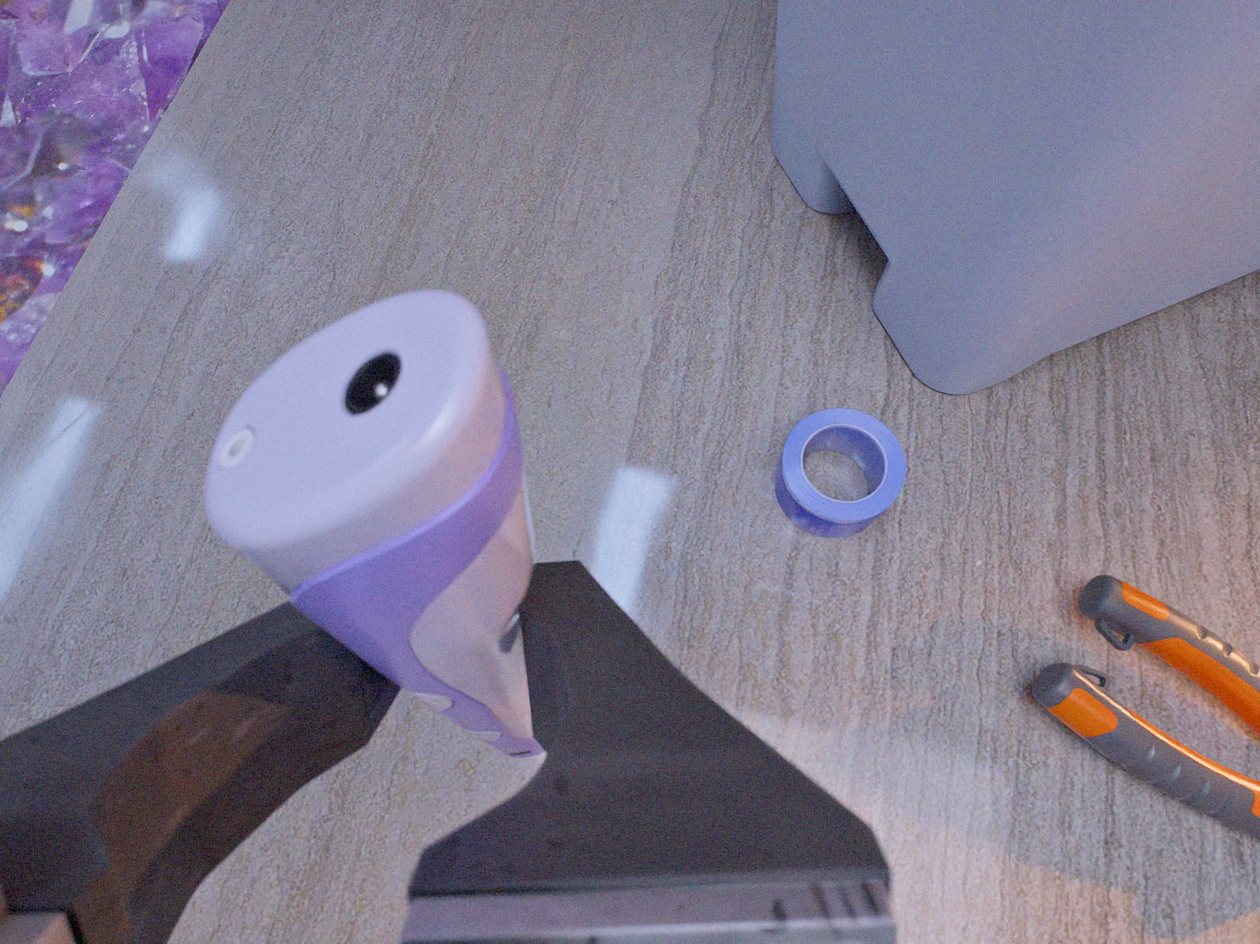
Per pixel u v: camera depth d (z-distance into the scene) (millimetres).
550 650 106
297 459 73
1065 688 266
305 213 416
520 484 85
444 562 81
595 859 61
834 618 311
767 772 70
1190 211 225
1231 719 285
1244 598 300
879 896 56
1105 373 342
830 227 384
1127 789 279
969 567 314
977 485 327
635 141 416
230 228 416
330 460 71
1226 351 341
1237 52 157
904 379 349
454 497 73
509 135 425
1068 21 184
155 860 84
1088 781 281
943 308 297
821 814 64
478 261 394
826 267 375
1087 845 273
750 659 307
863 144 305
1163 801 276
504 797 295
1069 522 318
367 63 457
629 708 84
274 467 74
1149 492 320
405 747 305
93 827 69
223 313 395
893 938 54
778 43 343
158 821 86
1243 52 157
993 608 307
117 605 339
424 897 60
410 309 77
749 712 300
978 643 302
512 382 365
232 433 82
